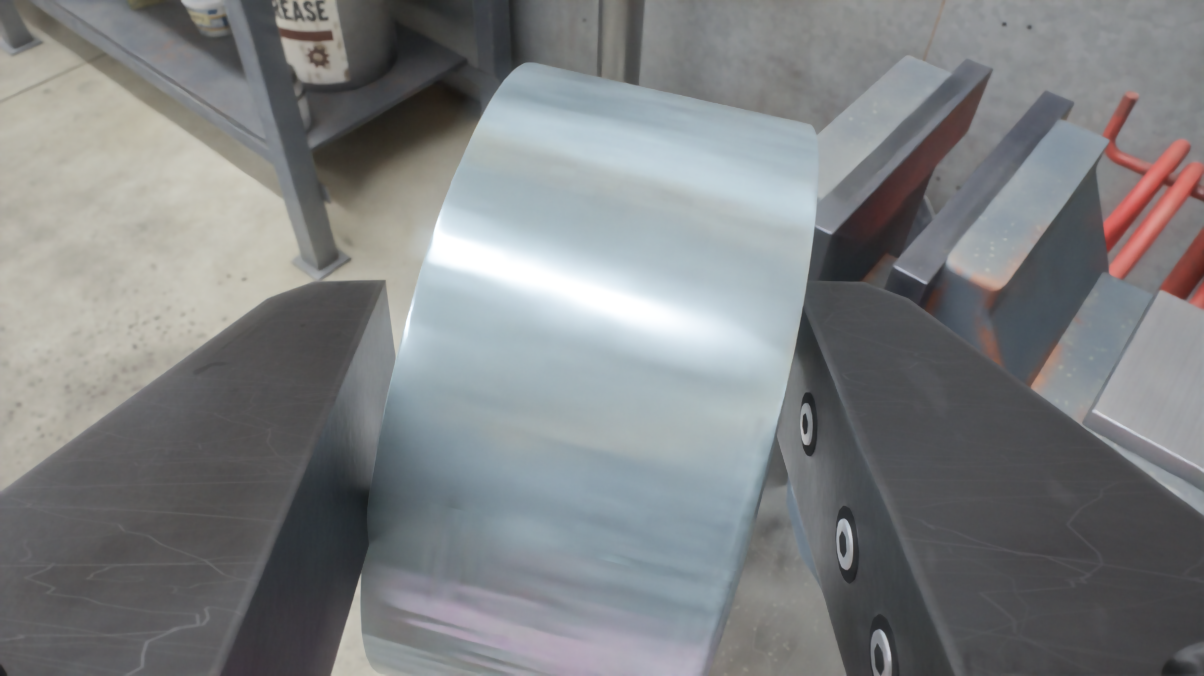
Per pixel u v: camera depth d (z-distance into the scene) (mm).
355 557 109
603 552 111
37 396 1474
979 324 277
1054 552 81
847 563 97
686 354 110
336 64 1668
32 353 1533
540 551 112
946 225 282
